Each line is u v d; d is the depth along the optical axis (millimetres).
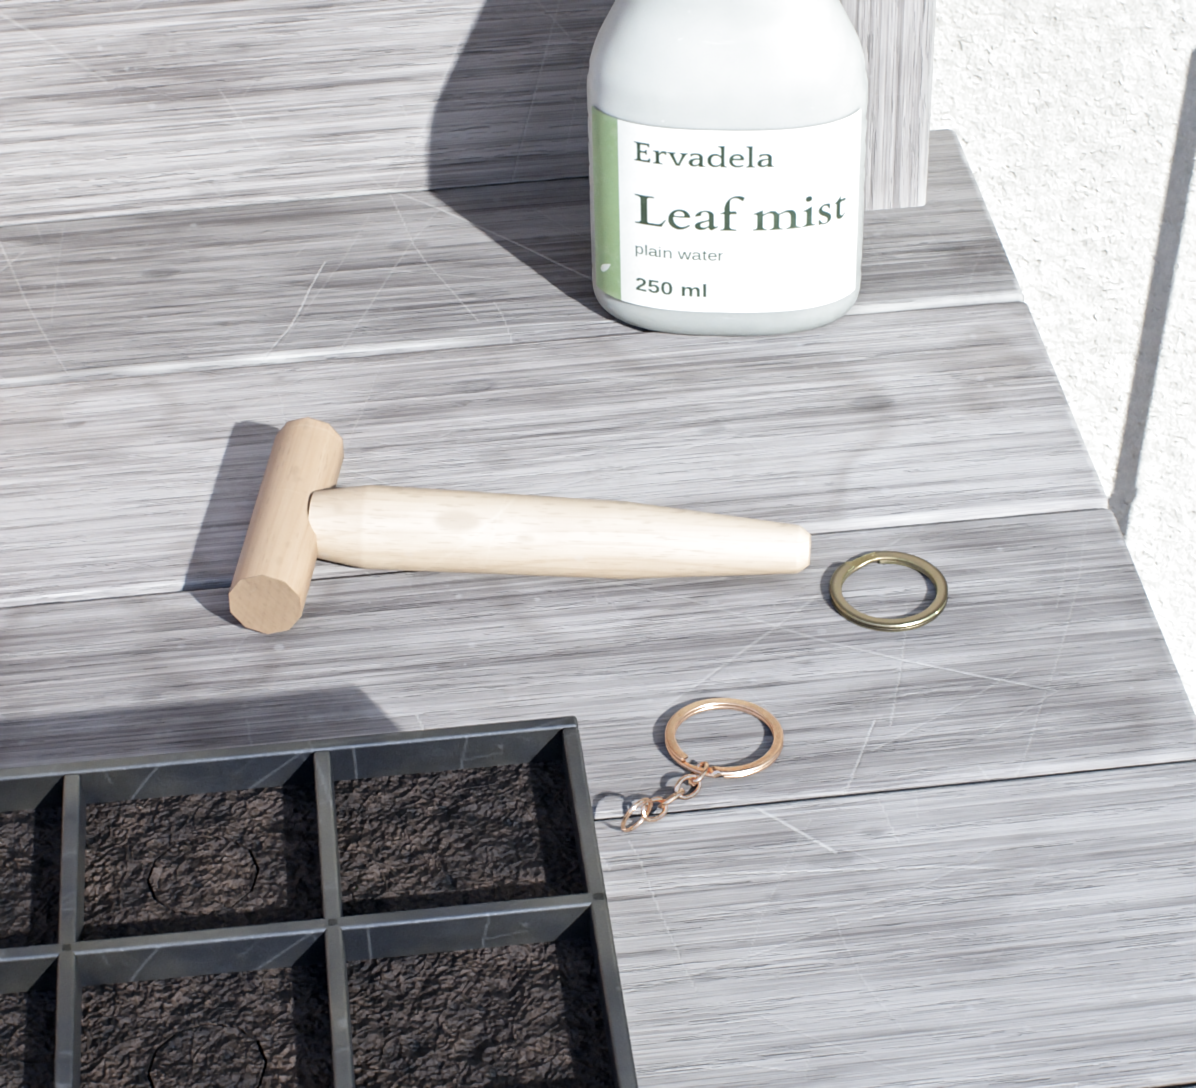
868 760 737
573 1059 596
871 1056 660
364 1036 602
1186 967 679
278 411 859
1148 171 1029
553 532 782
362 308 900
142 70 911
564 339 885
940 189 946
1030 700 753
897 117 916
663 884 704
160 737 749
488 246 925
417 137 938
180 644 778
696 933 692
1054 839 713
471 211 941
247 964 616
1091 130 1016
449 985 613
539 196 948
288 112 927
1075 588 787
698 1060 661
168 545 811
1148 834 713
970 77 997
